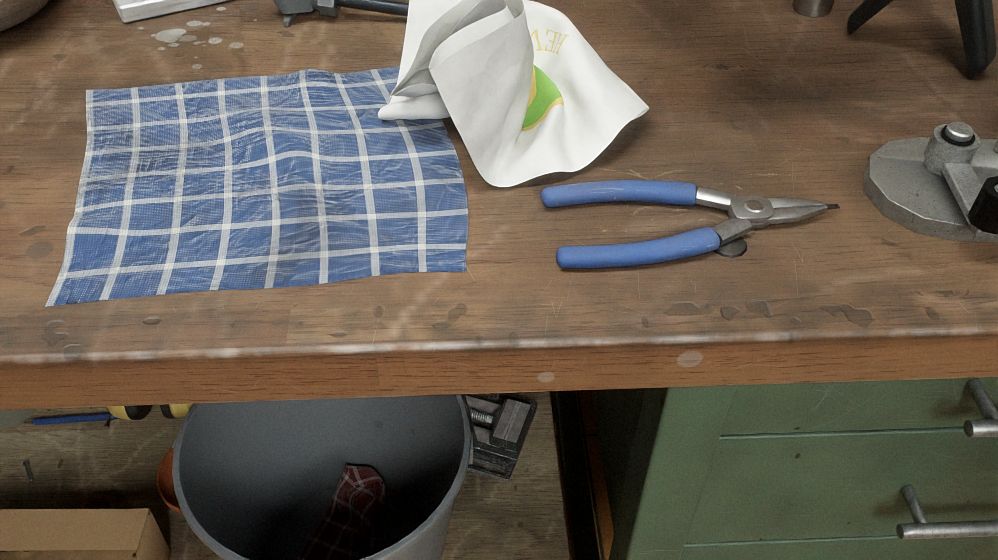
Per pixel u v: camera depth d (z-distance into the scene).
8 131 0.571
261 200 0.527
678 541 0.706
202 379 0.459
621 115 0.552
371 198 0.530
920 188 0.528
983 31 0.610
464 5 0.521
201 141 0.565
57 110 0.588
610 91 0.560
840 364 0.479
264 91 0.606
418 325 0.461
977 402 0.616
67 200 0.525
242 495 1.012
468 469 1.155
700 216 0.525
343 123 0.582
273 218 0.516
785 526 0.760
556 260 0.497
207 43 0.650
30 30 0.657
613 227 0.517
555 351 0.459
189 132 0.572
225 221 0.512
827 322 0.468
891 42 0.668
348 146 0.565
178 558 1.066
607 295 0.479
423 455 1.048
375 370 0.461
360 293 0.476
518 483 1.146
